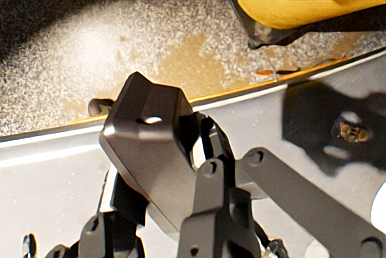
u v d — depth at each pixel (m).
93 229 0.061
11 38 0.535
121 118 0.083
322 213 0.053
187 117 0.109
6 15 0.538
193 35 0.784
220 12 0.836
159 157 0.083
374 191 0.354
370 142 0.368
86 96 0.604
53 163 0.195
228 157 0.092
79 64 0.614
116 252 0.063
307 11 0.518
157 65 0.717
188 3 0.797
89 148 0.217
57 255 0.054
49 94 0.557
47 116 0.541
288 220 0.288
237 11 0.744
